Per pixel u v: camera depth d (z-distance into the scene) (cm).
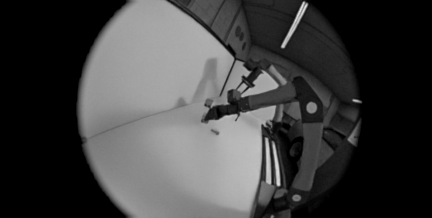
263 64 43.5
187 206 12.8
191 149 32.0
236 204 16.5
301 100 14.9
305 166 11.7
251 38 302.2
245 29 213.7
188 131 40.5
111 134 16.5
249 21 185.6
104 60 8.4
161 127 34.7
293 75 293.7
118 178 8.5
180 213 10.2
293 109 238.3
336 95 186.4
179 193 15.5
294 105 234.3
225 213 13.3
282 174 29.4
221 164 30.6
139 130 26.8
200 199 16.0
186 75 47.5
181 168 23.2
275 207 12.5
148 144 24.4
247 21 189.2
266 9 102.6
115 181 7.2
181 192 16.0
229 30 157.8
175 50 31.5
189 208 12.4
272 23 145.0
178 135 35.6
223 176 25.8
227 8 101.2
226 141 44.4
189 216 10.2
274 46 270.2
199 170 25.1
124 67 16.3
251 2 98.5
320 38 73.2
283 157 163.1
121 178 9.2
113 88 15.4
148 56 22.5
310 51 145.0
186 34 30.1
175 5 15.1
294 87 17.3
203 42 42.2
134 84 23.1
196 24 29.8
